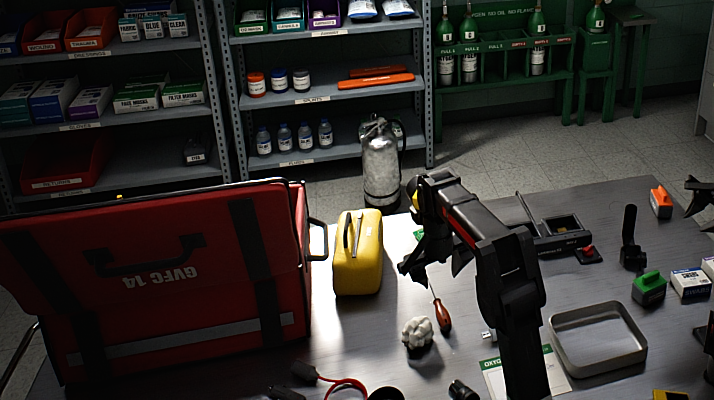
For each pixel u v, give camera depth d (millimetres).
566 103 3409
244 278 1009
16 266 854
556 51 3460
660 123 3486
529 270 798
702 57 3766
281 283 1069
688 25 3656
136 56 2927
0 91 2832
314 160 2888
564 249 1344
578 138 3335
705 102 3228
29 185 2605
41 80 2671
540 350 791
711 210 2734
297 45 3105
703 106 3249
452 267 1137
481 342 1123
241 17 2691
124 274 857
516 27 3343
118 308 1006
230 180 2816
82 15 2632
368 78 2913
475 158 3153
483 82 3252
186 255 881
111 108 2684
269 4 2789
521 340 781
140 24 2684
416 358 1091
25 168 2641
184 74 3014
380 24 2747
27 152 2668
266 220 920
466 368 1071
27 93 2550
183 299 1029
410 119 3231
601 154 3180
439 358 1091
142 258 908
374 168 2624
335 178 2992
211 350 1081
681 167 3060
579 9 3400
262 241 945
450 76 3201
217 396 1023
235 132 2739
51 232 824
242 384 1044
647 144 3271
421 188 995
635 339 1122
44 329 985
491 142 3302
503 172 3030
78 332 997
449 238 1051
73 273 894
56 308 934
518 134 3380
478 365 1077
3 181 2562
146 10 2669
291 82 2925
